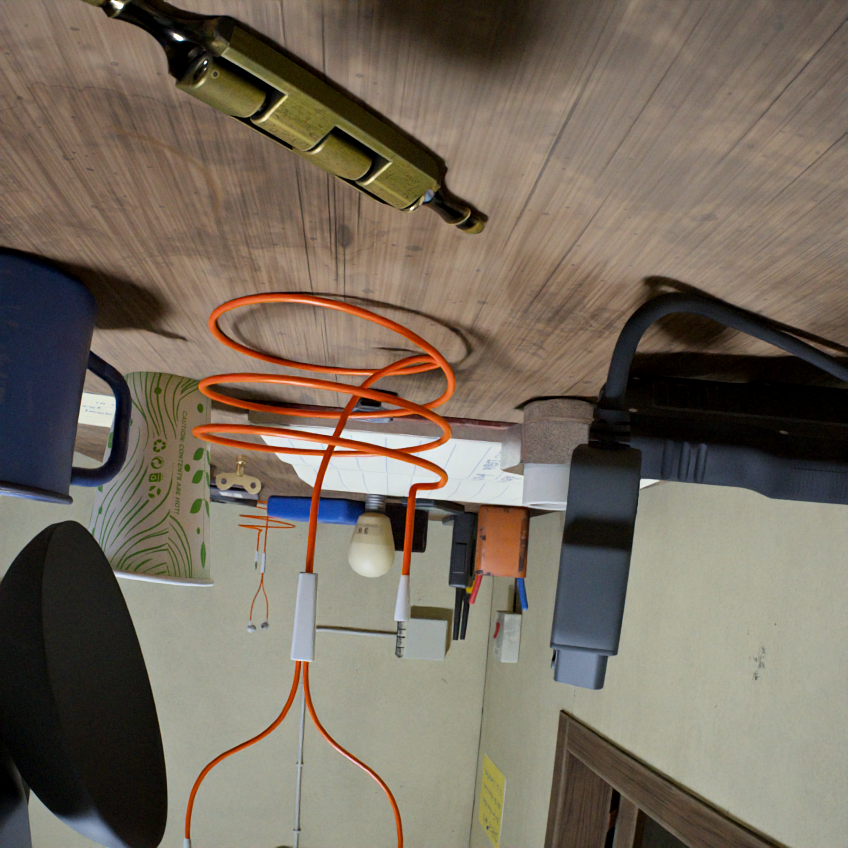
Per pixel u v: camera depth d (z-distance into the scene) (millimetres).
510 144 149
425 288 237
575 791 878
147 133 149
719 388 289
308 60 124
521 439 360
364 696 1462
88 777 76
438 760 1451
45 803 60
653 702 654
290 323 283
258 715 1431
